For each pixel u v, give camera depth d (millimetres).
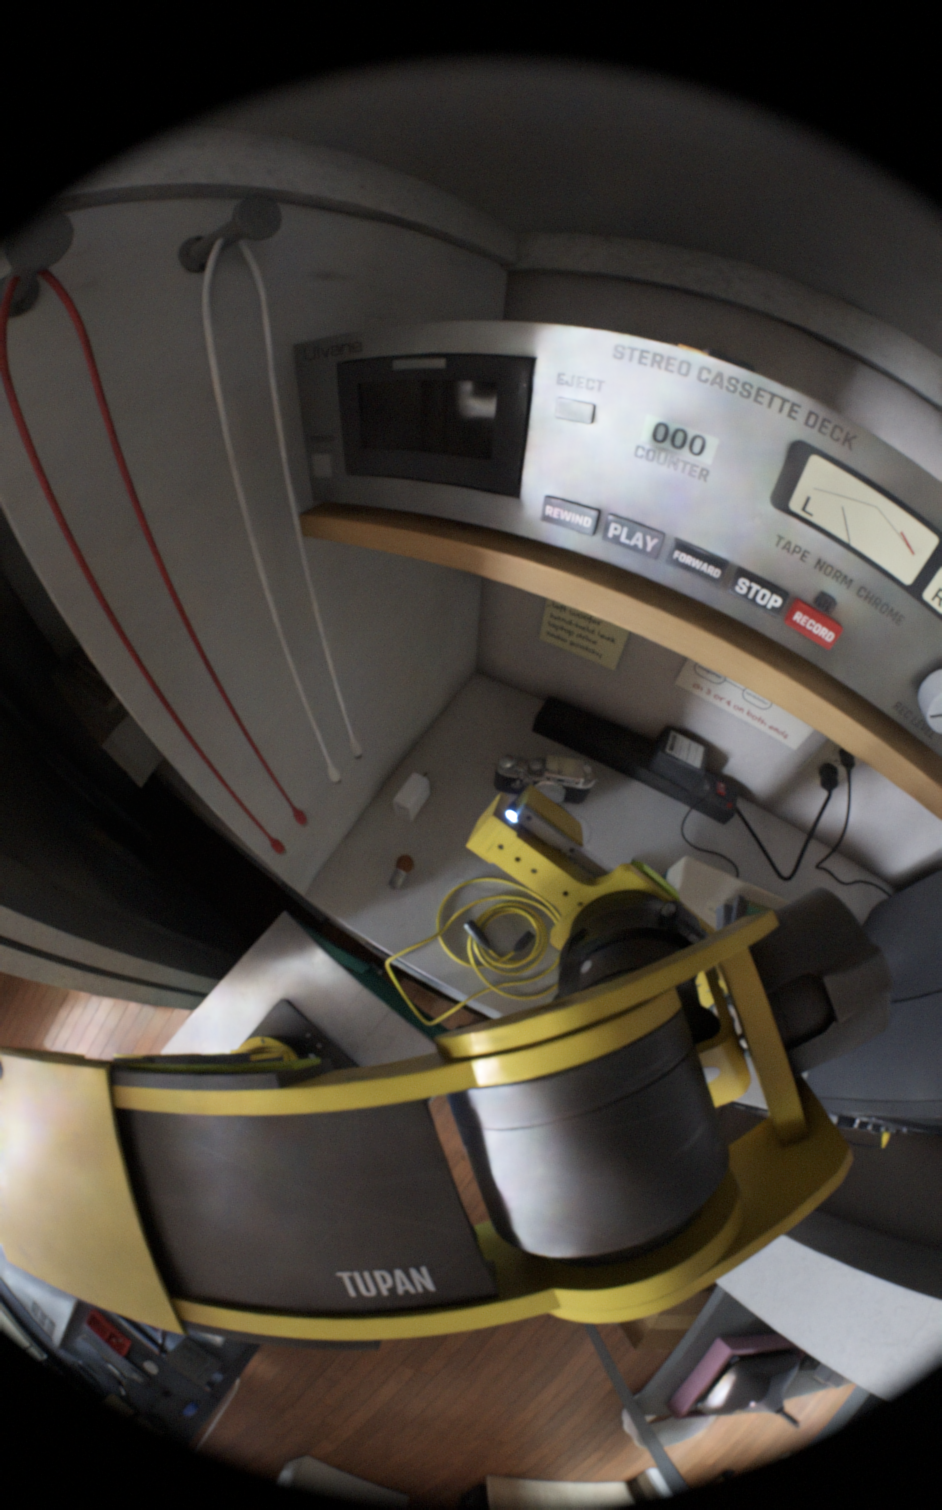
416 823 541
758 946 104
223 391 116
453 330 101
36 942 201
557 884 194
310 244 75
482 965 445
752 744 523
